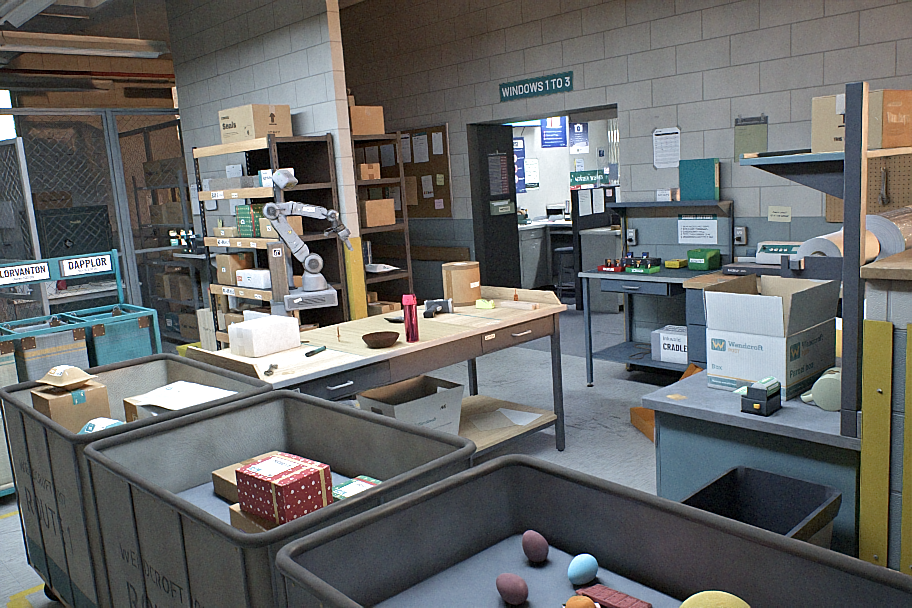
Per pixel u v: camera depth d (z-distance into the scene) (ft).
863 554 6.333
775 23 15.851
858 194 6.070
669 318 18.847
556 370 14.297
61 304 29.192
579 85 19.643
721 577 5.100
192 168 23.706
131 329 15.198
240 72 20.654
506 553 6.123
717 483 6.859
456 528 6.083
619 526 5.696
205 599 5.877
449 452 7.026
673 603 5.273
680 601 5.296
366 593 5.556
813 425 6.754
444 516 5.982
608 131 38.862
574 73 19.694
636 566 5.640
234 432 8.589
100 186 32.123
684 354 17.120
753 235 16.943
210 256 22.471
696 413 7.466
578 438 15.218
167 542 6.276
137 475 6.540
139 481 6.431
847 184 6.117
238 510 6.442
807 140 15.772
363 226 19.394
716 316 7.838
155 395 9.254
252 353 11.597
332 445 8.420
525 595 5.332
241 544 5.244
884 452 6.079
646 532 5.514
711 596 4.429
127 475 6.599
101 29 26.748
